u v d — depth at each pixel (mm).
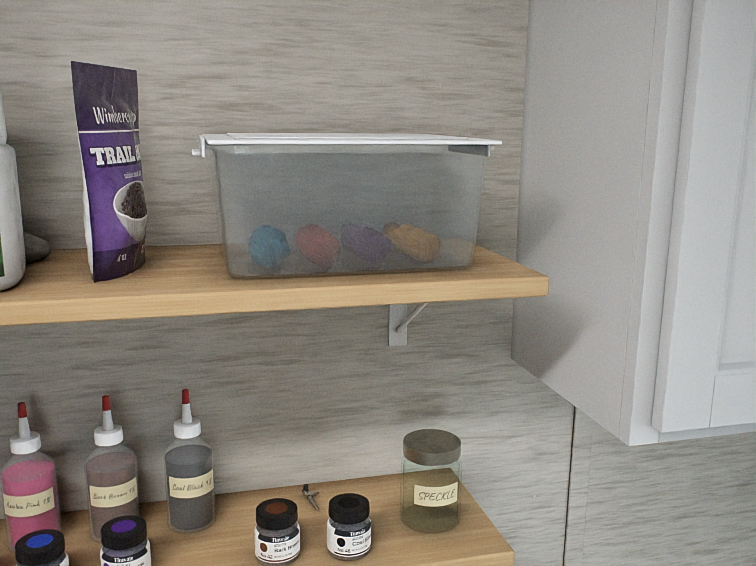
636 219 708
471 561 808
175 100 824
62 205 818
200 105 832
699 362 715
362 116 881
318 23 845
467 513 898
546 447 1050
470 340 983
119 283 662
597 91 763
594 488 1087
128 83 727
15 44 772
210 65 825
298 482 964
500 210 953
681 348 706
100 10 785
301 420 946
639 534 1128
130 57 803
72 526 860
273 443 943
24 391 851
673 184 686
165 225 850
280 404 934
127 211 681
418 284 679
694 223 679
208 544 827
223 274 704
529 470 1051
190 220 856
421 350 967
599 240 773
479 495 1039
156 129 825
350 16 852
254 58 835
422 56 884
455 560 804
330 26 849
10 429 856
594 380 795
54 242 824
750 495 1168
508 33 904
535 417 1035
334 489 952
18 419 856
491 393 1008
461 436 1011
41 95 789
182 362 890
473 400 1004
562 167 841
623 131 722
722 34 644
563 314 855
